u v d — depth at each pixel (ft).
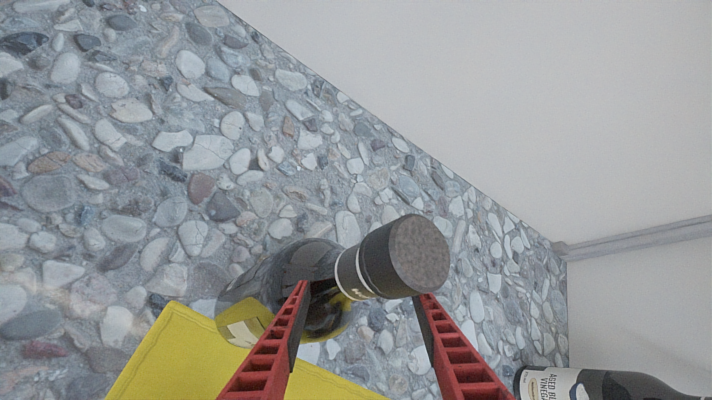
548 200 1.737
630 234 1.759
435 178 1.670
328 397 1.095
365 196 1.415
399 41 1.256
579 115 1.308
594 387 1.270
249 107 1.262
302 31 1.330
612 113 1.267
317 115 1.413
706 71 1.077
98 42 1.063
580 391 1.298
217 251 1.057
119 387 0.847
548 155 1.503
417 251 0.463
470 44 1.196
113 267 0.913
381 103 1.513
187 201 1.056
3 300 0.794
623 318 1.668
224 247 1.071
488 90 1.322
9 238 0.829
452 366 0.371
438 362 0.405
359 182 1.421
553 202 1.740
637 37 1.048
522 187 1.710
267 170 1.224
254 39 1.364
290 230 1.200
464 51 1.222
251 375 0.370
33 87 0.944
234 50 1.302
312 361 1.105
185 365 0.928
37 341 0.801
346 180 1.390
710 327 1.412
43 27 1.000
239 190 1.149
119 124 1.024
